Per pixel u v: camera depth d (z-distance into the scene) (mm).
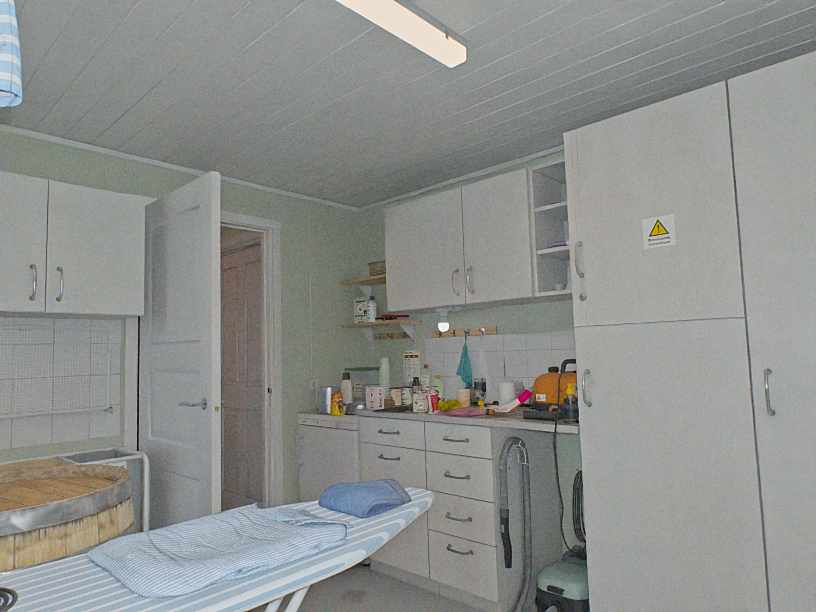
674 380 1885
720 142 1814
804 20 1825
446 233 2947
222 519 1017
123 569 794
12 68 597
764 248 1716
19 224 2147
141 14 1687
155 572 765
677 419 1873
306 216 3633
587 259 2122
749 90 1762
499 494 2413
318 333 3630
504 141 2805
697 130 1865
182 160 2933
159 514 2539
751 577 1706
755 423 1732
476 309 3219
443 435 2588
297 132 2613
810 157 1643
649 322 1961
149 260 2731
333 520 1012
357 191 3589
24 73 2008
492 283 2727
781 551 1655
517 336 3008
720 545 1769
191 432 2345
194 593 757
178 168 2991
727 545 1755
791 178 1674
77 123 2441
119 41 1826
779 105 1703
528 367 2952
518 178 2645
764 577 1682
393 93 2250
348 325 3653
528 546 2492
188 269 2426
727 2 1716
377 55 1960
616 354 2029
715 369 1798
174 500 2434
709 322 1816
